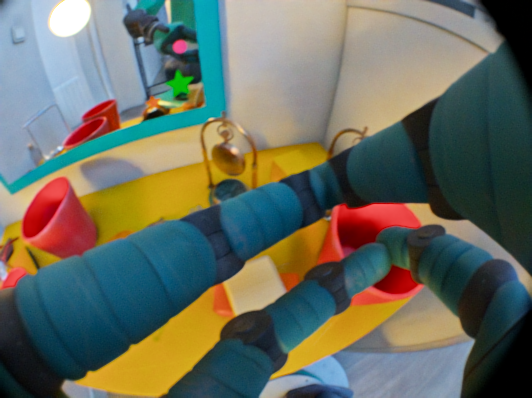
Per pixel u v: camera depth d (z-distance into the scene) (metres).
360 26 0.167
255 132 0.326
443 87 0.099
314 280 0.059
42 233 0.132
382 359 0.427
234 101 0.272
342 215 0.166
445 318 0.118
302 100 0.297
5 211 0.223
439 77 0.098
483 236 0.081
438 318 0.131
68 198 0.169
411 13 0.079
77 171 0.263
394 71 0.157
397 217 0.150
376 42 0.159
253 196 0.051
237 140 0.329
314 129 0.353
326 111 0.325
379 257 0.055
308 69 0.252
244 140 0.333
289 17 0.181
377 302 0.107
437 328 0.127
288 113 0.312
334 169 0.051
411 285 0.101
